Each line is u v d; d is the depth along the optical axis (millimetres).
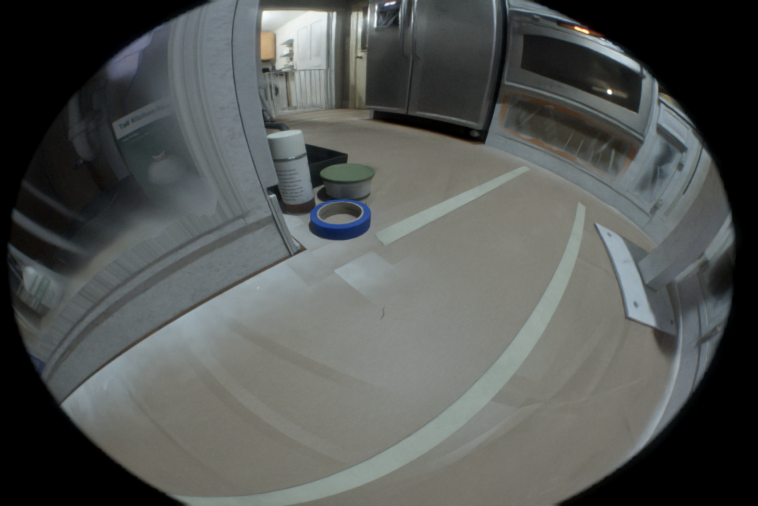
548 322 266
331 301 299
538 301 297
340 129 1061
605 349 211
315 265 343
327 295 305
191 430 125
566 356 220
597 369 188
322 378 220
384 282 324
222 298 290
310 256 356
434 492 82
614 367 178
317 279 324
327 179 408
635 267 337
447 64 628
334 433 166
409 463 130
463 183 568
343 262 349
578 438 96
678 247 164
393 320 280
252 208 242
